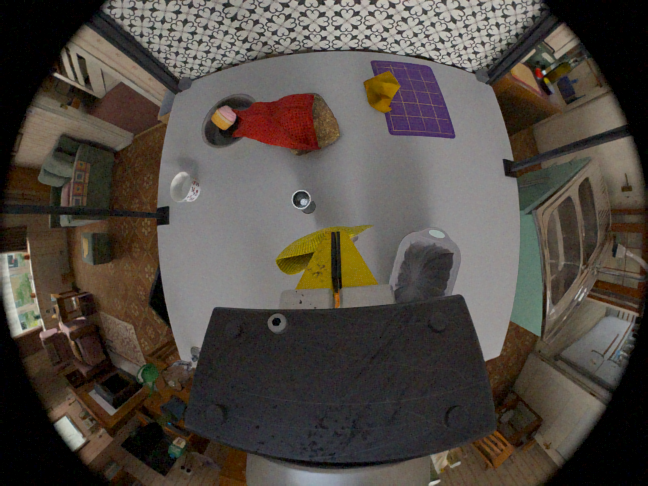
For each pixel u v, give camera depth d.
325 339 0.051
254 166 0.476
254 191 0.480
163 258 0.508
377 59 0.435
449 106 0.435
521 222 0.495
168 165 0.488
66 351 0.933
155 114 1.311
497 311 0.469
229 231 0.490
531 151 1.156
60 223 1.036
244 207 0.484
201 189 0.487
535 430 0.605
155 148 1.334
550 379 0.828
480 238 0.459
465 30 0.247
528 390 1.054
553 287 0.500
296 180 0.474
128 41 0.158
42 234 0.961
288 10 0.273
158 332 1.459
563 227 0.488
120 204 1.395
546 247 0.401
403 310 0.053
